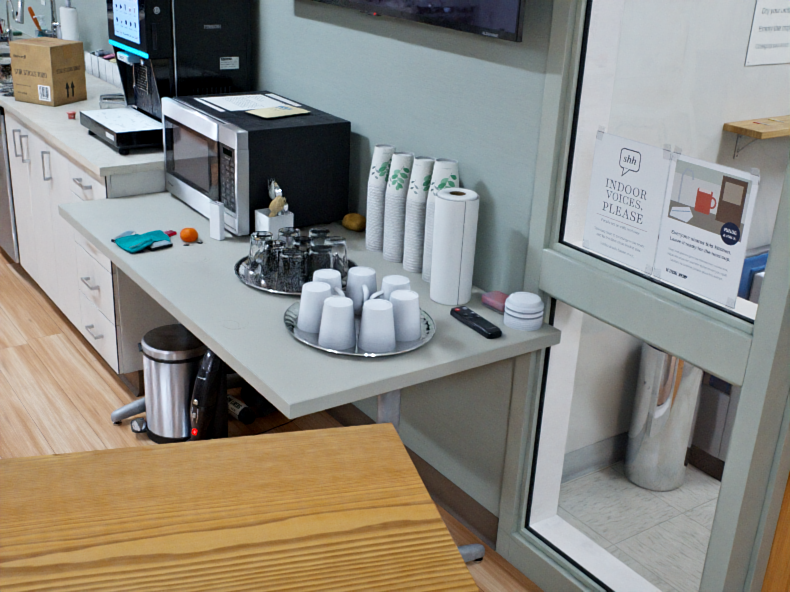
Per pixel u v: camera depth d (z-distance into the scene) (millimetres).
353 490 1591
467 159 2533
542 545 2583
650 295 2082
